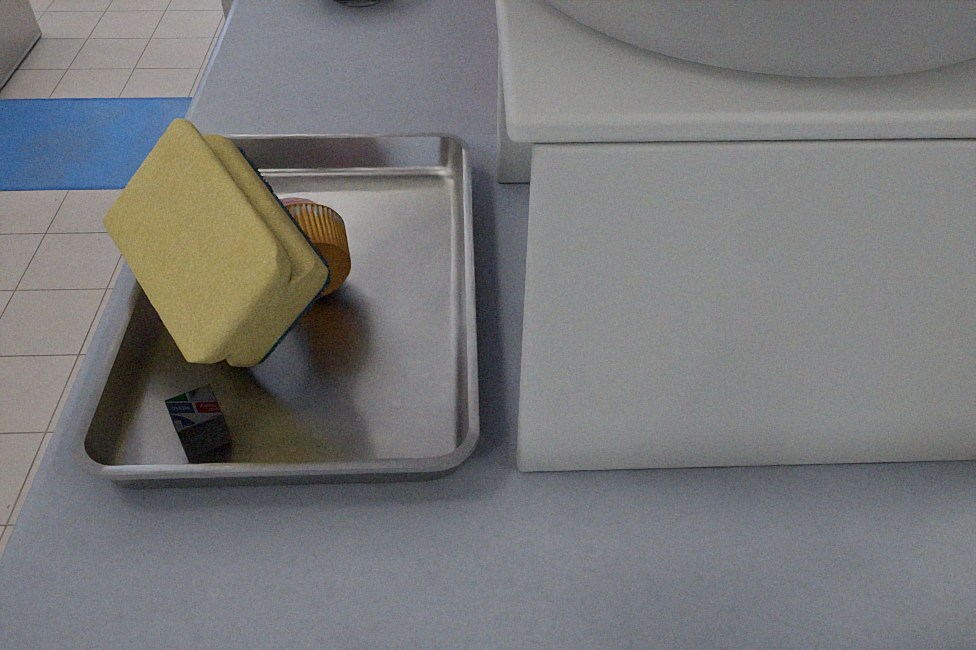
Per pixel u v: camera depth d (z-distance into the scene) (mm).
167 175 480
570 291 360
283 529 429
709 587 410
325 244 510
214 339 456
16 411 1610
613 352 389
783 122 305
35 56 2600
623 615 399
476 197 632
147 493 443
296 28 824
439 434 472
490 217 615
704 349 390
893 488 452
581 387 406
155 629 391
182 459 458
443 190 636
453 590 407
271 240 444
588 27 350
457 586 408
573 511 439
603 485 451
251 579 409
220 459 458
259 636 389
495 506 440
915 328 385
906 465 463
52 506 437
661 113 303
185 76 2525
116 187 2120
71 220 2027
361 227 603
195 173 471
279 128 696
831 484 453
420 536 427
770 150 313
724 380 406
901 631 395
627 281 357
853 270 358
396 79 756
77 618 394
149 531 427
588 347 386
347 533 428
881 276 361
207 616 396
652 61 330
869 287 366
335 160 644
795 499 446
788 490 450
